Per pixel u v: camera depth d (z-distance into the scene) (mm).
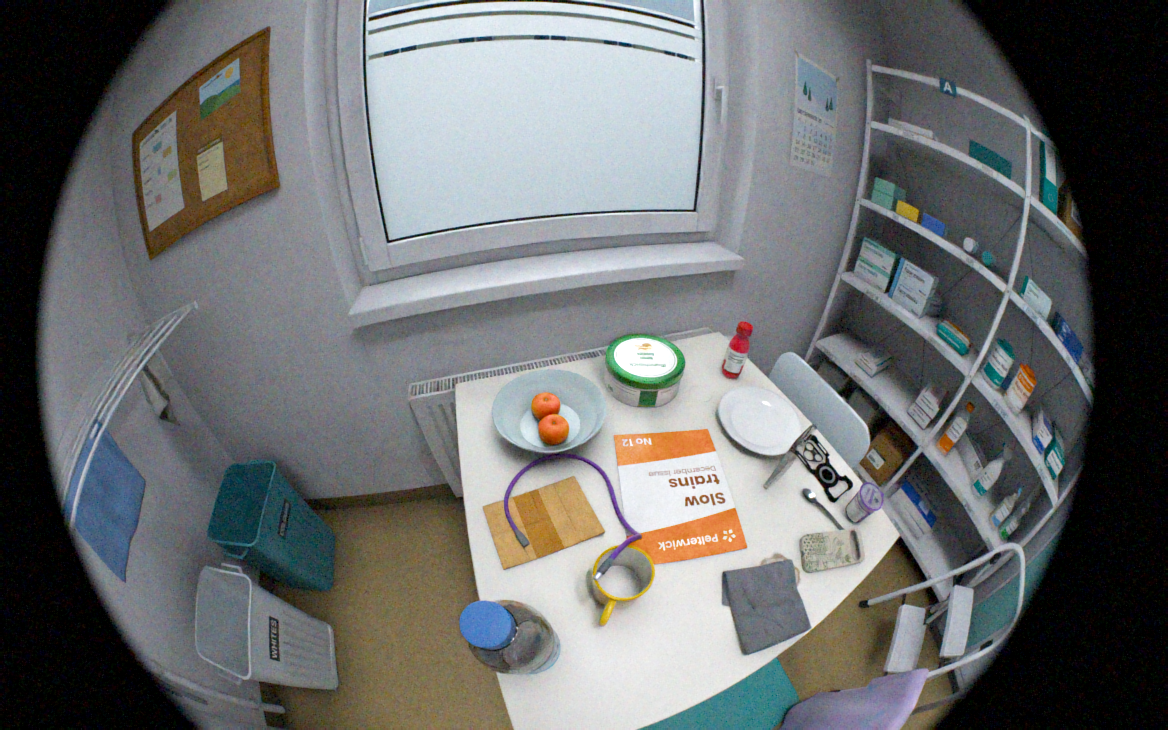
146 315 433
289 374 777
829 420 633
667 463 602
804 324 1369
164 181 296
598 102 740
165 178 294
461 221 840
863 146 852
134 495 163
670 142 855
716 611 363
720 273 1031
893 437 1005
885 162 921
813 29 522
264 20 222
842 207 1015
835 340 1345
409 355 879
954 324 693
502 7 512
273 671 307
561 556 465
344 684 541
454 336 890
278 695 353
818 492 502
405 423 1013
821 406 660
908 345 1060
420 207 782
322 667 520
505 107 692
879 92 686
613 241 1003
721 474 570
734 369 779
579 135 787
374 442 1022
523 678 298
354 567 970
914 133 548
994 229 412
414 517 1204
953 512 666
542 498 550
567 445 631
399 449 1073
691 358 873
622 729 224
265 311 652
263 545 591
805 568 378
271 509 700
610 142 818
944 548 584
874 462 1049
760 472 566
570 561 457
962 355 595
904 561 731
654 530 491
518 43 590
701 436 651
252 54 266
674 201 977
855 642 548
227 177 417
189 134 282
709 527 484
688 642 329
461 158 741
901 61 491
